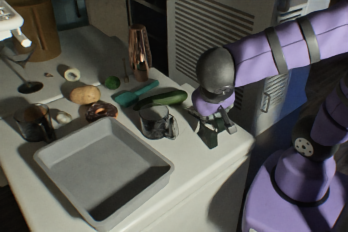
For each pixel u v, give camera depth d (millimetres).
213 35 1264
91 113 933
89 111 941
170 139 919
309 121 687
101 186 753
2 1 346
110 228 651
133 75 1223
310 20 416
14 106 1000
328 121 610
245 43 436
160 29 3051
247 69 434
